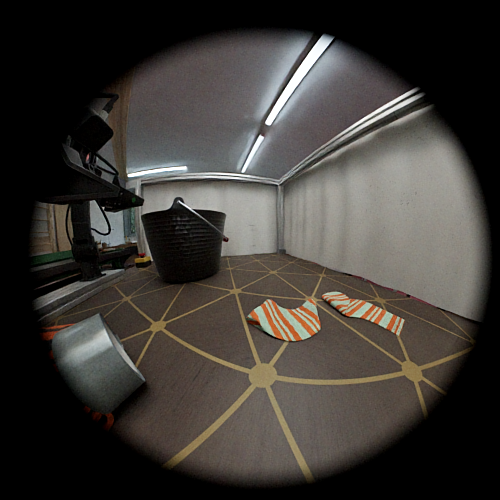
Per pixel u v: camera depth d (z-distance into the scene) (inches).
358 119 23.62
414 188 5.27
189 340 4.93
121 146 28.34
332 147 11.50
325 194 17.28
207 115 31.57
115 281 9.75
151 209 21.24
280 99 23.31
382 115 3.92
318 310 7.71
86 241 5.70
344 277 13.73
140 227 19.38
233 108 29.53
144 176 80.13
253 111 32.03
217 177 23.27
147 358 3.13
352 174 11.66
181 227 10.08
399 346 2.97
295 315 7.21
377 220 10.22
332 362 3.61
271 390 2.82
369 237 11.77
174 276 11.47
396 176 6.48
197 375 3.15
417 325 3.48
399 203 7.08
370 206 10.83
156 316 6.20
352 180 11.96
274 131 46.81
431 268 4.77
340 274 14.97
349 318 6.26
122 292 8.11
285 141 55.83
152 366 2.87
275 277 14.90
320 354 4.18
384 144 6.16
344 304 7.55
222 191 26.54
